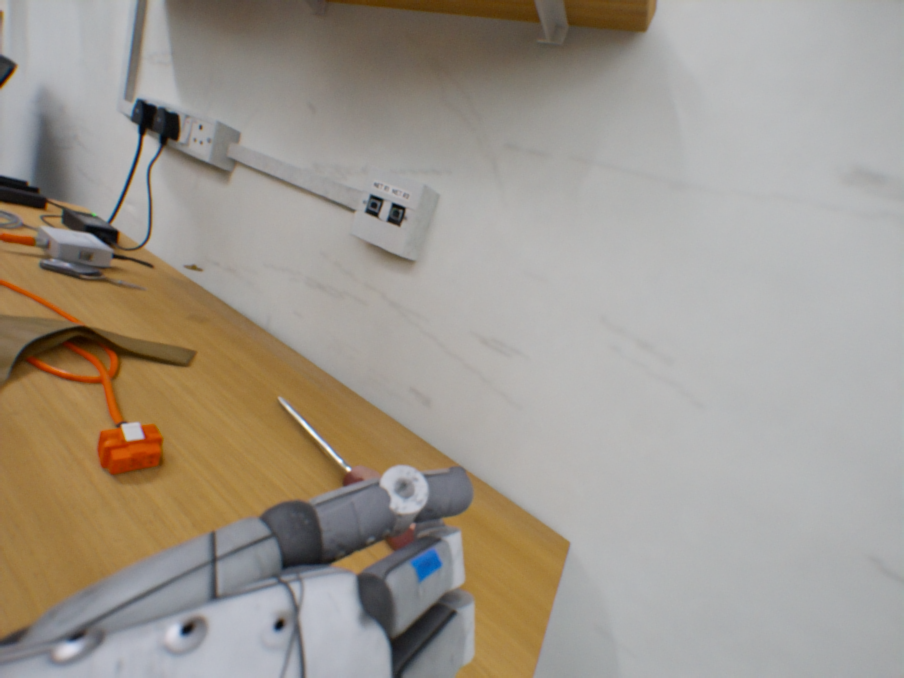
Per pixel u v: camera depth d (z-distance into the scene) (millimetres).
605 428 357
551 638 391
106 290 484
